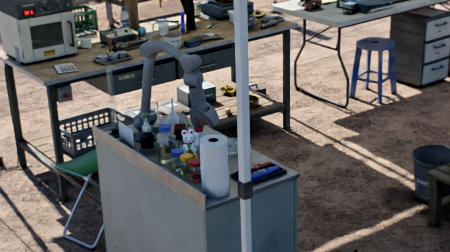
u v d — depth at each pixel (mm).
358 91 6516
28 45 4731
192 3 5346
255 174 3252
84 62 4802
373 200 4743
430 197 4390
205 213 3089
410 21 6419
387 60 7251
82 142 4952
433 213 4403
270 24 5424
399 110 6091
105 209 3902
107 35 5153
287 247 3430
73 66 4710
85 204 4807
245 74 2570
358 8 5951
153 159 3501
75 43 4907
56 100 4606
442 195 4381
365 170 5127
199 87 3440
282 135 5707
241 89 2581
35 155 5049
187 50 5000
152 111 3688
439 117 5931
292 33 8211
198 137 3481
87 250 4309
